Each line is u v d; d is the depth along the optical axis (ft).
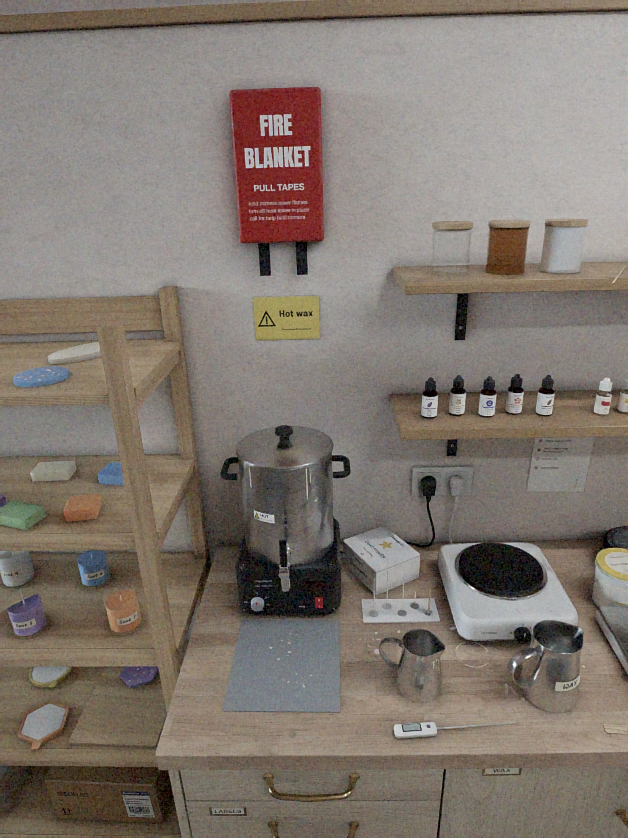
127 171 3.847
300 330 4.254
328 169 3.825
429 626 4.020
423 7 3.423
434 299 4.156
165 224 3.979
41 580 4.719
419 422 3.890
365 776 3.379
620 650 3.633
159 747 3.190
